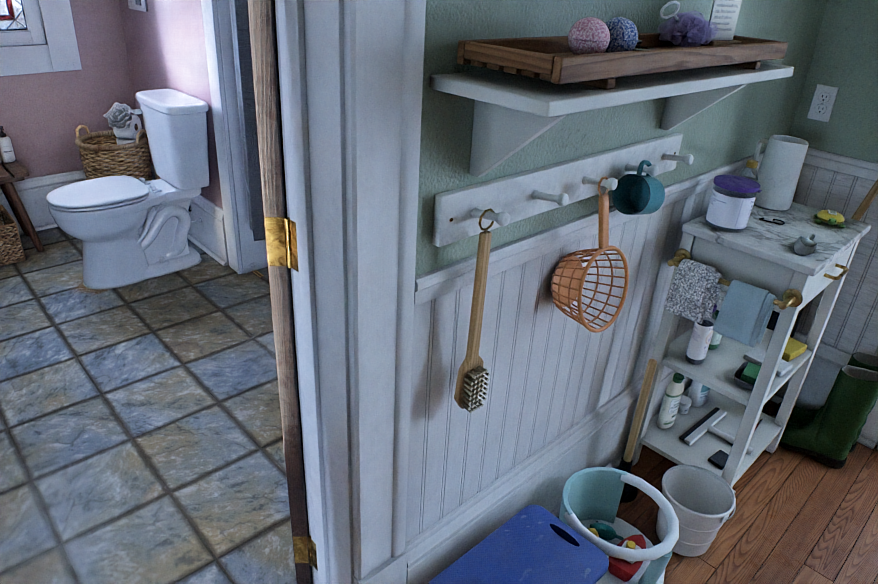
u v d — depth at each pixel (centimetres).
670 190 158.9
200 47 279.0
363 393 105.5
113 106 332.1
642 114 138.2
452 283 112.1
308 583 145.8
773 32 171.7
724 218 161.8
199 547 168.3
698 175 170.3
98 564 161.3
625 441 206.2
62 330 259.9
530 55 81.5
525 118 93.3
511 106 81.8
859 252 207.2
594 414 182.2
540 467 166.6
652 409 213.1
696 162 167.7
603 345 170.1
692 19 119.9
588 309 155.6
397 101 87.4
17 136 328.1
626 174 135.0
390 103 86.6
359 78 81.2
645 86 93.1
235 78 273.6
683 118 140.9
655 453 211.5
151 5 306.5
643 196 140.9
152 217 297.2
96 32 335.5
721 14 125.8
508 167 112.4
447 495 142.0
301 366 115.1
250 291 298.9
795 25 181.0
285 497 186.1
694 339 180.8
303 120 89.0
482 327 126.0
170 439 205.3
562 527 152.6
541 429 163.0
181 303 285.3
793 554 175.5
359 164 86.6
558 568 141.9
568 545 147.8
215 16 257.9
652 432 202.9
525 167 115.9
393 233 96.6
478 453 144.5
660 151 146.7
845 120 199.1
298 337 112.4
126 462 194.8
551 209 123.8
